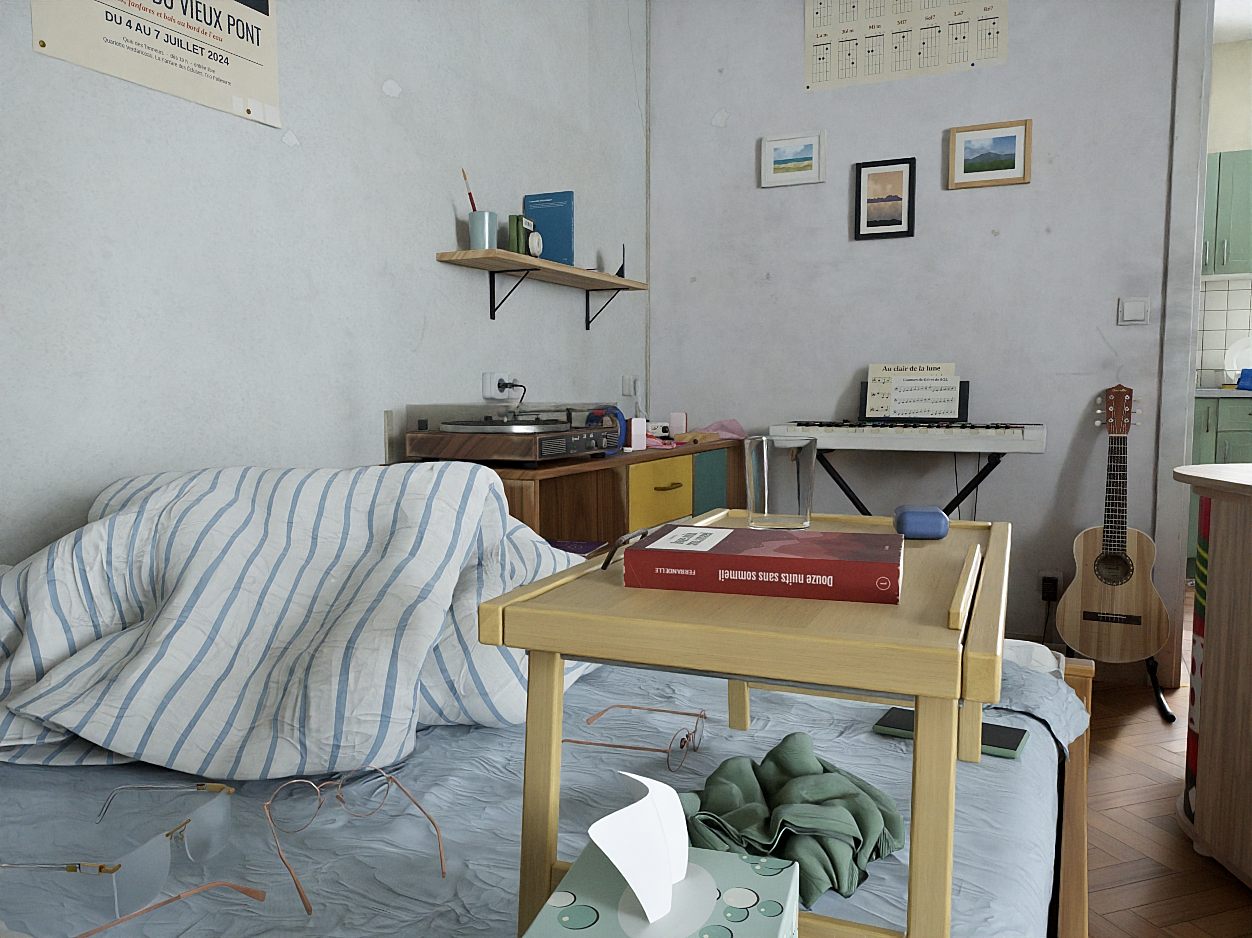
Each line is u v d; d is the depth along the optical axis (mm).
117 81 1596
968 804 861
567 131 2970
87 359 1566
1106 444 2944
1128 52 2836
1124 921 1649
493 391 2583
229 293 1821
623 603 596
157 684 907
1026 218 2989
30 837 801
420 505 1102
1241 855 1705
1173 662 2899
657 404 3578
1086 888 945
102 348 1590
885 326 3199
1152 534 2909
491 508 1202
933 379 3085
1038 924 711
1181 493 2854
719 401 3472
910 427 2933
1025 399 3032
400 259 2271
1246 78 4781
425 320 2365
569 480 2508
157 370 1686
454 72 2435
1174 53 2786
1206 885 1767
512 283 2717
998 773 931
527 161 2766
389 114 2216
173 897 648
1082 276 2935
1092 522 2978
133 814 845
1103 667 2983
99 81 1567
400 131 2253
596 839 436
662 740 1019
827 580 603
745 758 867
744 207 3374
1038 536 3048
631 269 3423
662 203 3505
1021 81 2964
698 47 3400
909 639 503
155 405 1685
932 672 487
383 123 2198
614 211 3284
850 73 3180
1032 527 3053
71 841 794
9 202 1444
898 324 3181
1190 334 2812
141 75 1633
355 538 1103
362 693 882
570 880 489
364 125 2141
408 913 685
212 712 913
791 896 476
